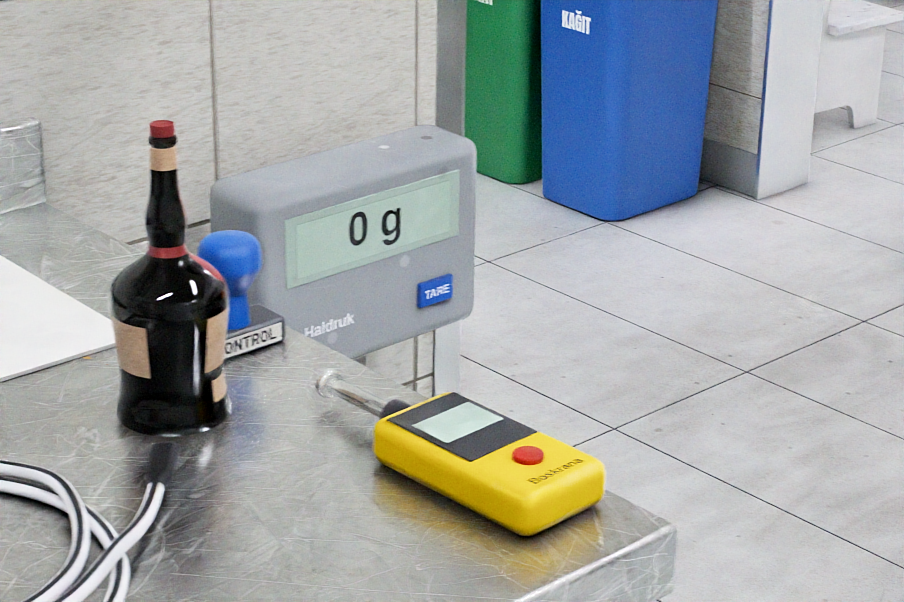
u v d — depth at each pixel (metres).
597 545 0.954
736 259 3.570
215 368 1.049
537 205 3.809
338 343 1.503
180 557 0.938
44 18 1.353
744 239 3.661
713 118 3.892
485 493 0.964
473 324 3.292
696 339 3.249
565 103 3.719
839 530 2.683
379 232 1.495
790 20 3.745
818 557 2.617
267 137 1.519
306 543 0.952
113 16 1.391
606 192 3.709
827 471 2.836
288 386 1.109
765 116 3.784
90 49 1.386
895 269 3.537
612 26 3.571
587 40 3.627
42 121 1.378
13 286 1.226
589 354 3.190
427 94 1.619
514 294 3.410
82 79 1.389
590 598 0.942
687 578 2.564
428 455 0.990
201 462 1.025
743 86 3.812
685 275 3.498
